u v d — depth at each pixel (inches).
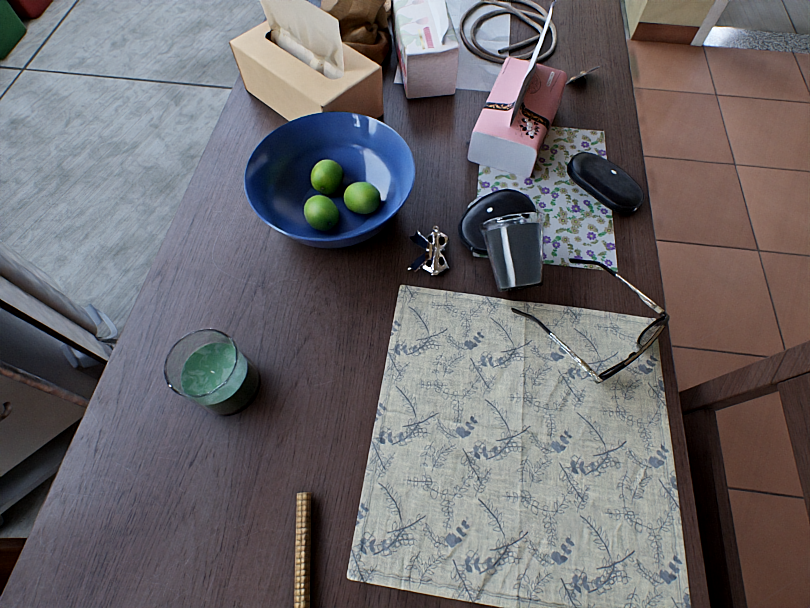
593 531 19.66
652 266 25.91
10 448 38.80
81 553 19.20
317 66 28.77
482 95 32.41
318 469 20.79
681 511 20.07
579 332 23.96
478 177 28.85
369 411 22.02
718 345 55.58
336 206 27.41
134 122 72.66
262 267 25.73
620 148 30.12
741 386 22.21
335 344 23.61
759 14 86.90
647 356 23.36
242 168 29.12
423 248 25.78
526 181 28.72
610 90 32.73
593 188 27.02
